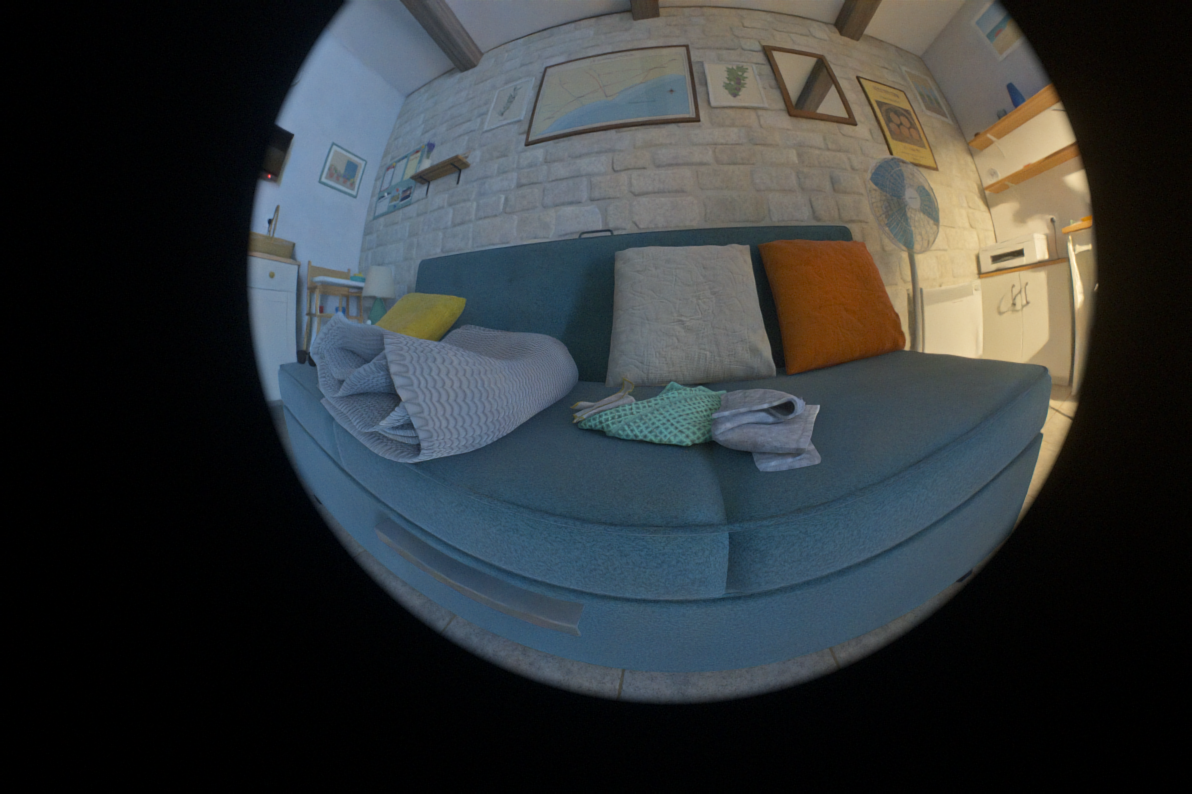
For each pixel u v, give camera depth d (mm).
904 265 1001
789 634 112
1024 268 593
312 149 587
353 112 848
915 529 123
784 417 279
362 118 955
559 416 404
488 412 242
